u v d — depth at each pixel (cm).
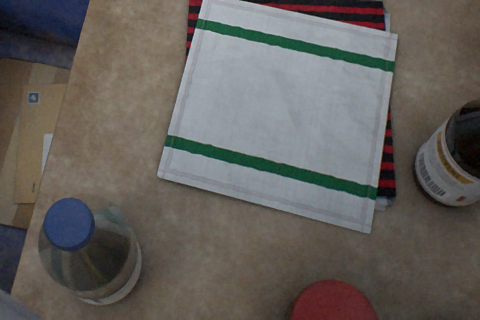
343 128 67.6
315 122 68.1
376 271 62.3
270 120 68.5
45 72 138.5
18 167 130.4
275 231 64.4
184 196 66.4
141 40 73.7
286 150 67.1
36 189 128.3
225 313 61.7
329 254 63.2
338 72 70.1
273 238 64.1
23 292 63.7
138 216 65.9
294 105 69.0
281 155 66.9
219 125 68.7
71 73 72.7
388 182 65.2
